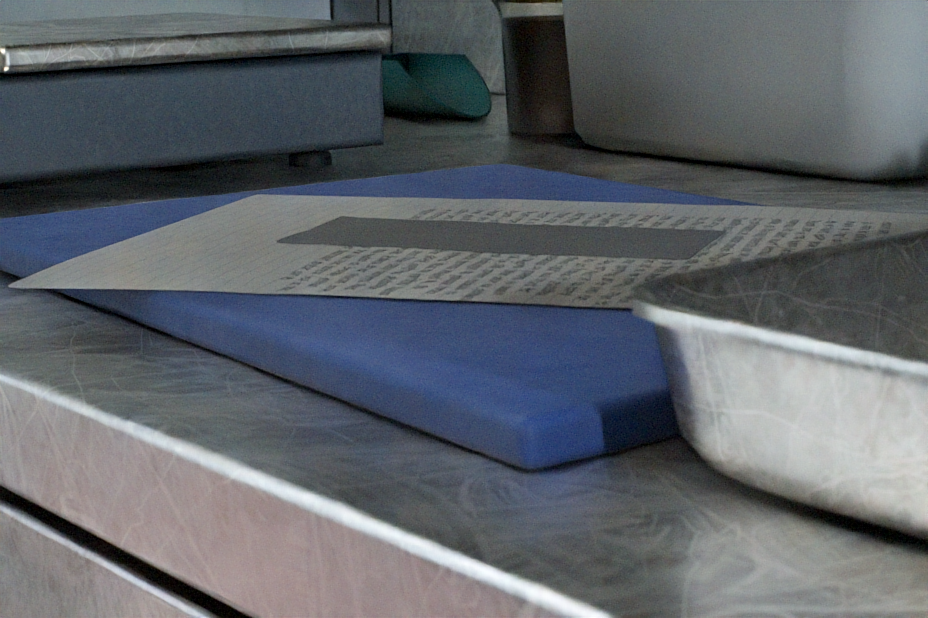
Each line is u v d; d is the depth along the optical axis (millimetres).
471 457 462
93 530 530
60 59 908
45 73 922
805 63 920
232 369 560
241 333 561
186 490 481
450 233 698
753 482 419
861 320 489
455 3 1462
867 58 892
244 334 559
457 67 1313
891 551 387
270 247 680
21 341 605
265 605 457
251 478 455
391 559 409
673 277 451
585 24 1047
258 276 625
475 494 432
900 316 498
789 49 927
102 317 640
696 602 361
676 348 423
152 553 502
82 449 527
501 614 380
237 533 463
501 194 811
